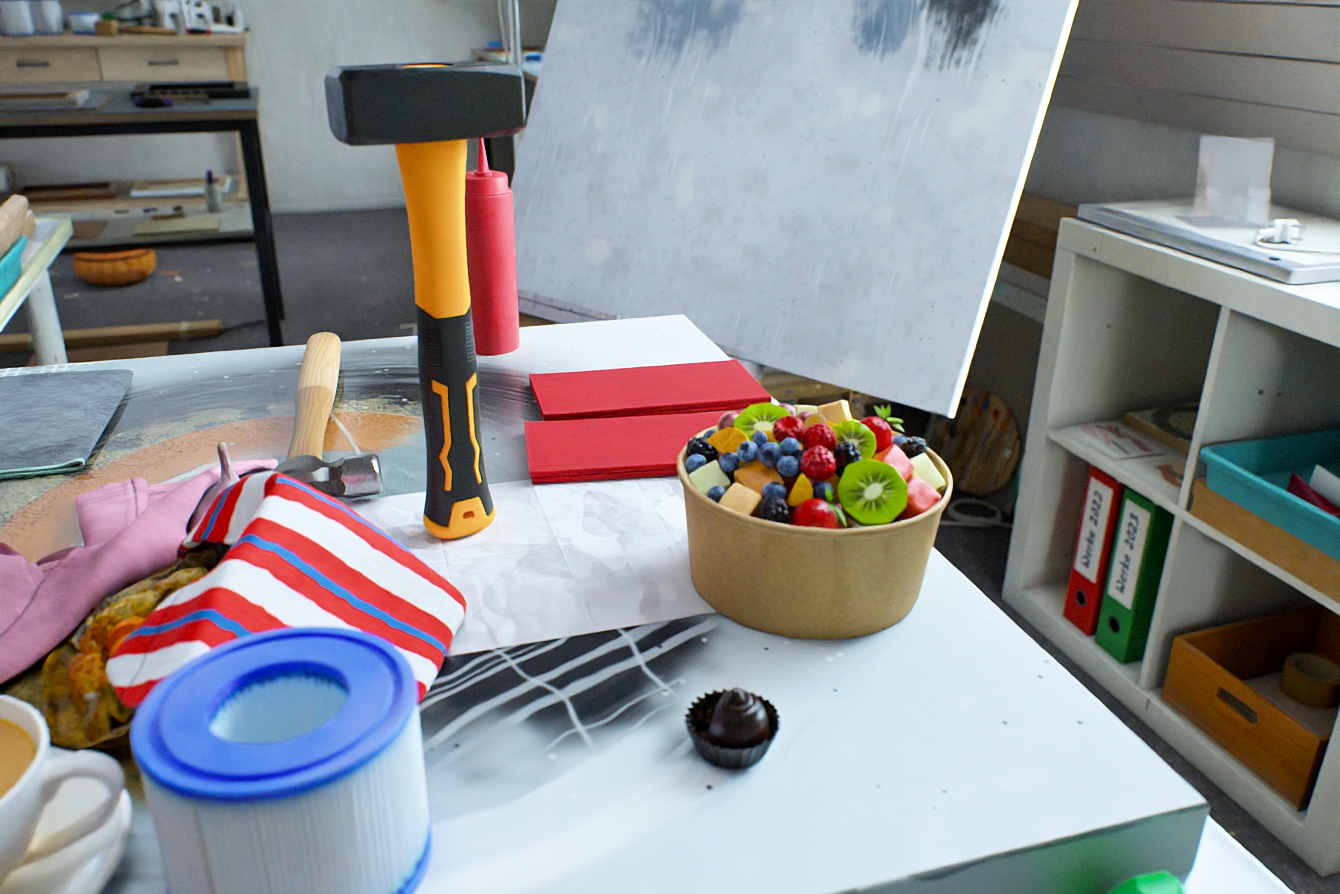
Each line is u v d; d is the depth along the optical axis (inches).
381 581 23.09
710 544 24.50
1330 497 62.94
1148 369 80.70
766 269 61.72
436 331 26.00
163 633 20.23
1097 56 85.34
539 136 73.46
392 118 23.34
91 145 204.18
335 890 16.08
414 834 17.33
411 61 216.58
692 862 18.25
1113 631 76.48
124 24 190.65
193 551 24.57
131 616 22.78
